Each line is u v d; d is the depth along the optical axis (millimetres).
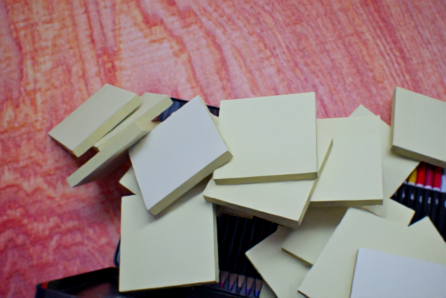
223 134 463
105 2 640
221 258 512
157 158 473
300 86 596
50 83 600
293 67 605
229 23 627
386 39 618
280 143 447
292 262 456
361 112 557
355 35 620
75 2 640
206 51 613
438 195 534
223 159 440
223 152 437
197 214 451
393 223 437
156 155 476
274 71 603
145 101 550
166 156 468
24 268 523
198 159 446
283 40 618
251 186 439
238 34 622
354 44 616
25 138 575
